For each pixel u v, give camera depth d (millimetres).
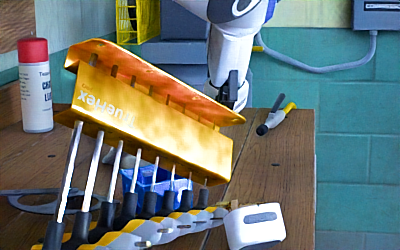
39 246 726
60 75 1851
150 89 808
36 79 1363
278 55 2360
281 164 1148
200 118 890
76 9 1959
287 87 2489
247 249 776
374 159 2498
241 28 932
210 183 876
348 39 2405
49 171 1128
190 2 785
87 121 720
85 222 701
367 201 2544
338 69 2366
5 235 856
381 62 2404
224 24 932
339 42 2413
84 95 711
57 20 1815
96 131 743
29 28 1588
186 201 822
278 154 1209
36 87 1366
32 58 1351
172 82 790
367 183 2526
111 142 769
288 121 1461
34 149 1266
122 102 751
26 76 1360
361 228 2575
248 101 2054
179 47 1852
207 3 768
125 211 750
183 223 763
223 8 775
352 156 2511
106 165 1158
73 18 1937
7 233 863
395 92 2422
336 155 2521
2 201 983
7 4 1465
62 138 1345
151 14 1973
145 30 1906
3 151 1255
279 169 1121
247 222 755
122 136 751
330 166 2536
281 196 990
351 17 2341
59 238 673
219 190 1021
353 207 2560
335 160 2526
